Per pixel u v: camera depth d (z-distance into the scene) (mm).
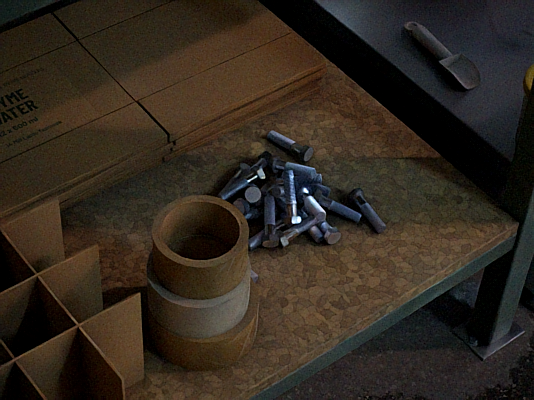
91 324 1138
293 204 1372
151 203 1419
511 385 1561
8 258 1219
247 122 1514
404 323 1621
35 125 1438
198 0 1613
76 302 1230
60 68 1508
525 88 1502
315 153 1489
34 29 1557
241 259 1198
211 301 1205
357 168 1475
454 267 1388
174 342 1241
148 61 1525
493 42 1712
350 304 1334
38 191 1367
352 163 1480
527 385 1562
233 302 1215
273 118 1526
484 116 1606
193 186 1441
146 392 1242
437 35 1715
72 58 1522
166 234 1232
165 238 1233
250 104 1505
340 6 1747
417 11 1749
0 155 1401
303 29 2023
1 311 1162
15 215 1352
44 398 1071
